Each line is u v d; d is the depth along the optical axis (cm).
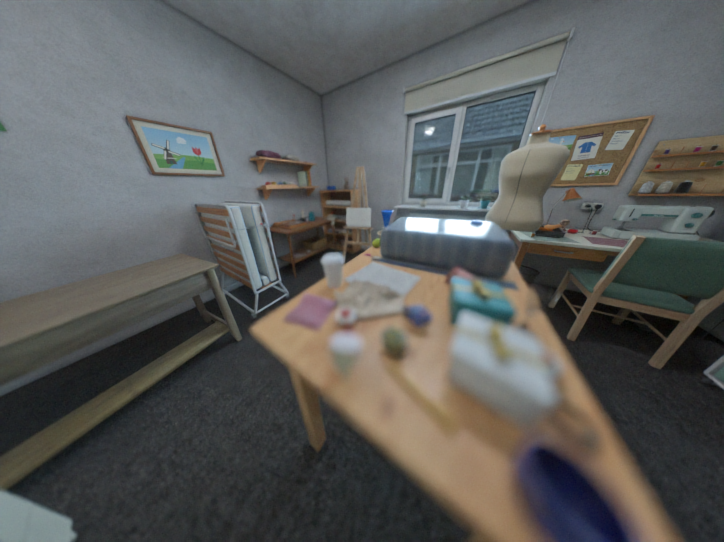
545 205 186.3
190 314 182.4
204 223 187.3
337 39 180.5
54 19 106.3
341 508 69.1
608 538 18.4
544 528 18.6
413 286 70.4
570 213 178.2
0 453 87.5
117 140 132.6
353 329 50.3
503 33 163.4
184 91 157.4
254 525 66.2
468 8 153.4
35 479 79.0
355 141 282.0
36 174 110.1
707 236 141.0
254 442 88.0
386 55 205.2
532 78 161.2
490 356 31.1
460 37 179.4
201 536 64.5
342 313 49.5
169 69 147.7
